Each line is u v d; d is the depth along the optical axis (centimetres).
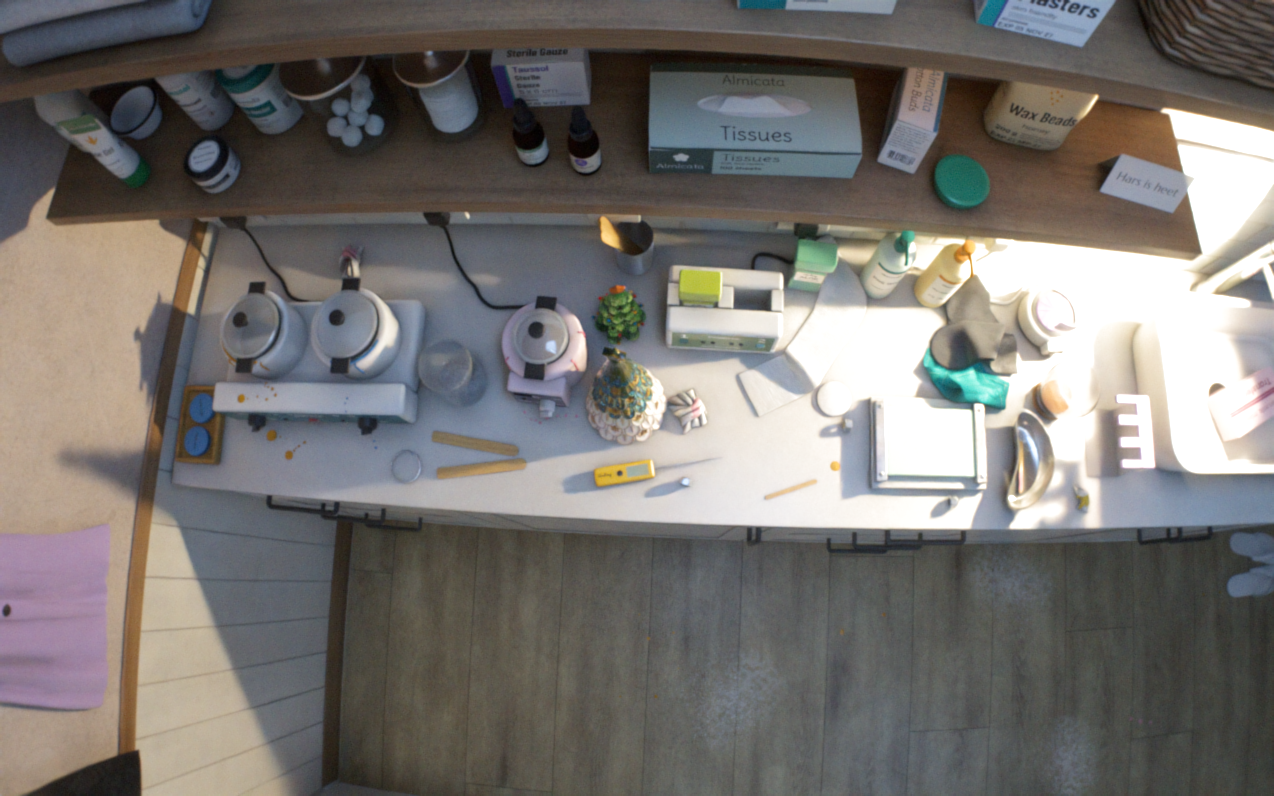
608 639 195.6
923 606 197.0
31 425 84.2
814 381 118.2
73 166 80.7
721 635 195.8
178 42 51.4
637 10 51.0
